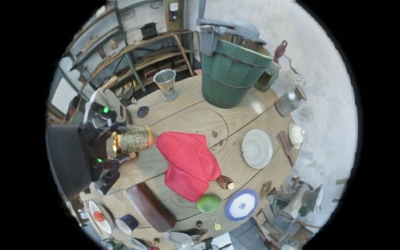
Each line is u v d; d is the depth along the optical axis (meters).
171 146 0.313
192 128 0.345
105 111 0.078
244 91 0.276
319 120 0.228
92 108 0.052
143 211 0.162
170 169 0.268
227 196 0.262
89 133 0.050
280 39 0.224
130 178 0.251
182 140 0.323
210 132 0.344
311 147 0.323
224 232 0.193
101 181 0.061
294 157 0.326
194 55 1.257
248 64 0.162
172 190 0.256
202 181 0.267
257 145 0.335
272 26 0.189
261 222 0.370
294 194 0.137
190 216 0.228
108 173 0.090
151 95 0.389
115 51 0.606
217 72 0.225
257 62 0.152
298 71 0.260
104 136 0.076
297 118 0.415
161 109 0.364
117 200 0.194
